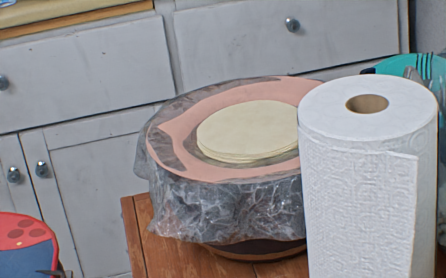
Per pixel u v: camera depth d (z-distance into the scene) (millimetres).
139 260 1039
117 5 1684
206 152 975
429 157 724
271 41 1782
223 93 1092
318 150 718
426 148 715
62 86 1735
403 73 986
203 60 1772
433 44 1828
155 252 1050
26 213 1869
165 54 1748
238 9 1731
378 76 791
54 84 1729
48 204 1869
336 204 732
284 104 1042
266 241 945
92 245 1954
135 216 1130
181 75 1802
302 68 1829
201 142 984
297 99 1059
